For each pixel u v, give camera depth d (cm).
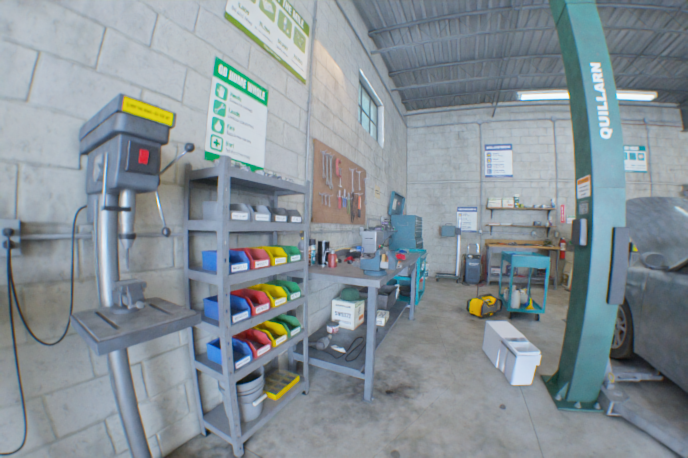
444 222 591.0
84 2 59.9
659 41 227.5
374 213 390.7
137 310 67.9
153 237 100.1
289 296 148.2
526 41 324.7
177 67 102.3
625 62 302.7
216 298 122.1
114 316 61.1
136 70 85.3
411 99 557.3
